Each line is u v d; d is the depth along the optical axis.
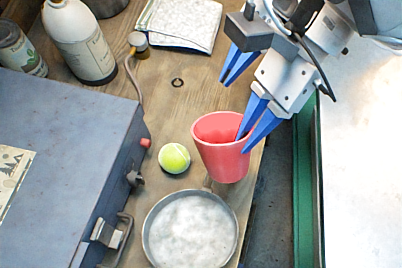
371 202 0.838
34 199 0.575
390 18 0.349
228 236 0.724
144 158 0.758
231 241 0.721
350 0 0.322
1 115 0.615
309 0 0.410
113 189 0.640
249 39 0.370
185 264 0.694
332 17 0.420
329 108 0.911
